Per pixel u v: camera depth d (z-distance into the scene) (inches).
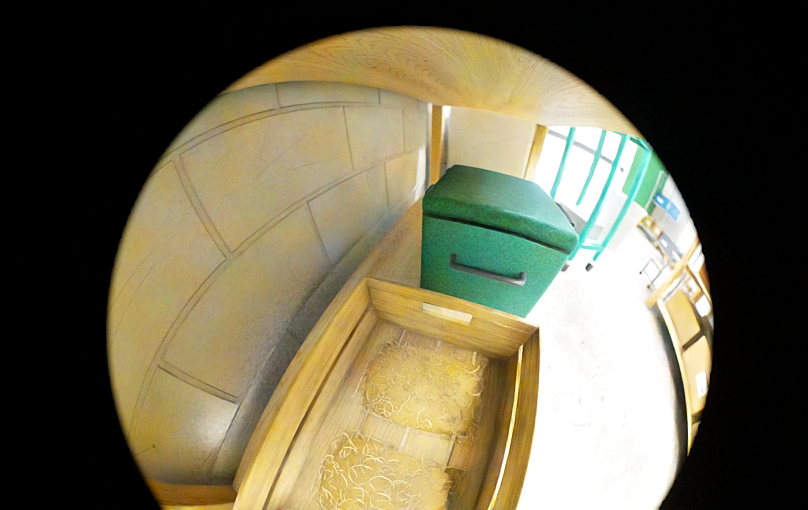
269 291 14.06
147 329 4.53
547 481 15.37
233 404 12.15
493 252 12.79
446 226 12.43
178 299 6.52
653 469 10.45
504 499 7.33
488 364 16.21
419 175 37.45
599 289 32.29
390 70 6.25
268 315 14.65
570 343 25.12
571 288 31.96
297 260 16.08
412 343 17.53
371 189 23.12
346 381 15.63
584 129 31.86
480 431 13.20
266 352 15.45
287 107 6.91
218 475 9.69
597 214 21.32
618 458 14.38
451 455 12.38
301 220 14.67
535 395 9.21
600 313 28.43
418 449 12.70
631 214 28.77
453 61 4.35
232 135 4.98
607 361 22.88
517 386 12.35
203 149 3.83
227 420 11.49
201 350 8.85
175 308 6.42
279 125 7.52
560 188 61.75
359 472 10.88
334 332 12.23
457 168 16.55
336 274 22.86
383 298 15.37
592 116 4.85
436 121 28.37
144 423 3.72
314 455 12.26
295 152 10.42
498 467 9.84
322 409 13.14
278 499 8.92
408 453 12.55
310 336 18.61
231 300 10.68
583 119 6.73
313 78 5.06
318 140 11.65
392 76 7.64
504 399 13.59
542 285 13.26
